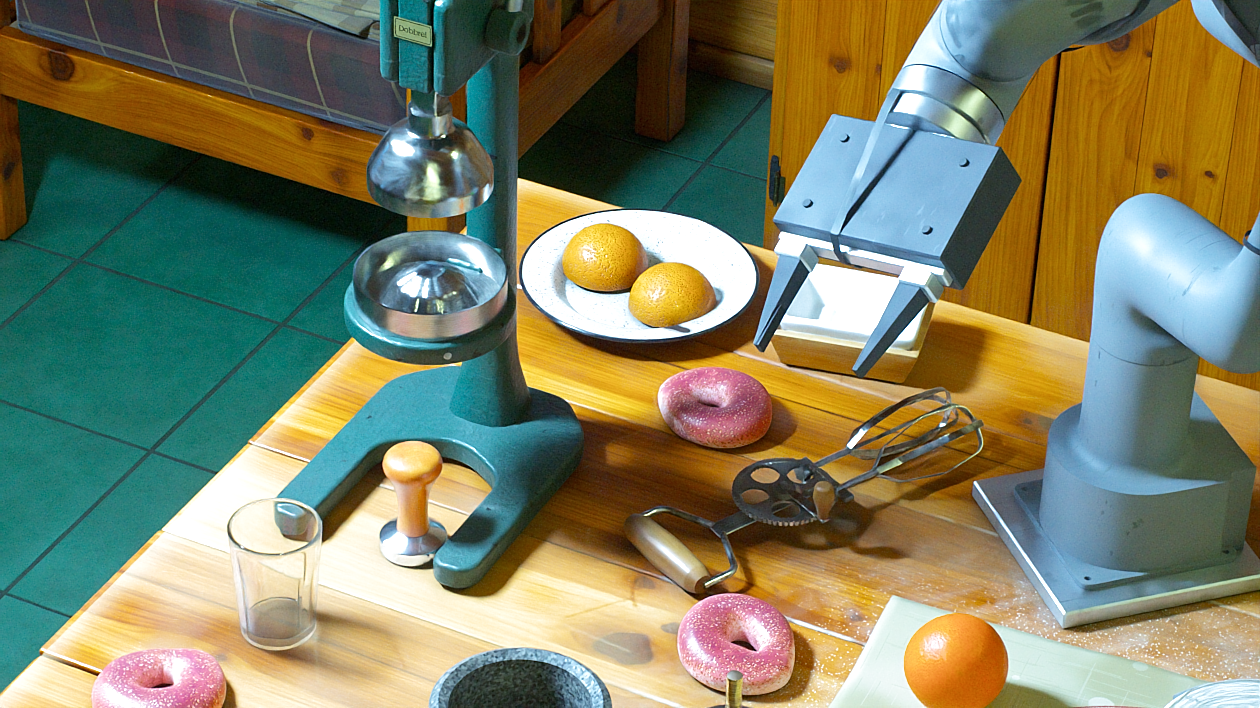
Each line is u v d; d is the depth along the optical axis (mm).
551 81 4415
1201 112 3996
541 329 2817
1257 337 2352
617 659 2470
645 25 4659
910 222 2174
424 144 2429
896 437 2644
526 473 2612
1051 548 2567
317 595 2520
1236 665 2485
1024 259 4211
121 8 4286
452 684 2312
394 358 2485
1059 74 4058
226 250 4563
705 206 4689
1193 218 2421
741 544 2586
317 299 4472
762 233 4637
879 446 2696
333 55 4175
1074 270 4186
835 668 2469
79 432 4214
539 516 2607
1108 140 4072
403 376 2713
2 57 4410
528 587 2536
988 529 2611
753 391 2703
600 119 4874
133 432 4217
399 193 2429
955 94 2201
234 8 4232
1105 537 2526
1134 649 2496
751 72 4958
